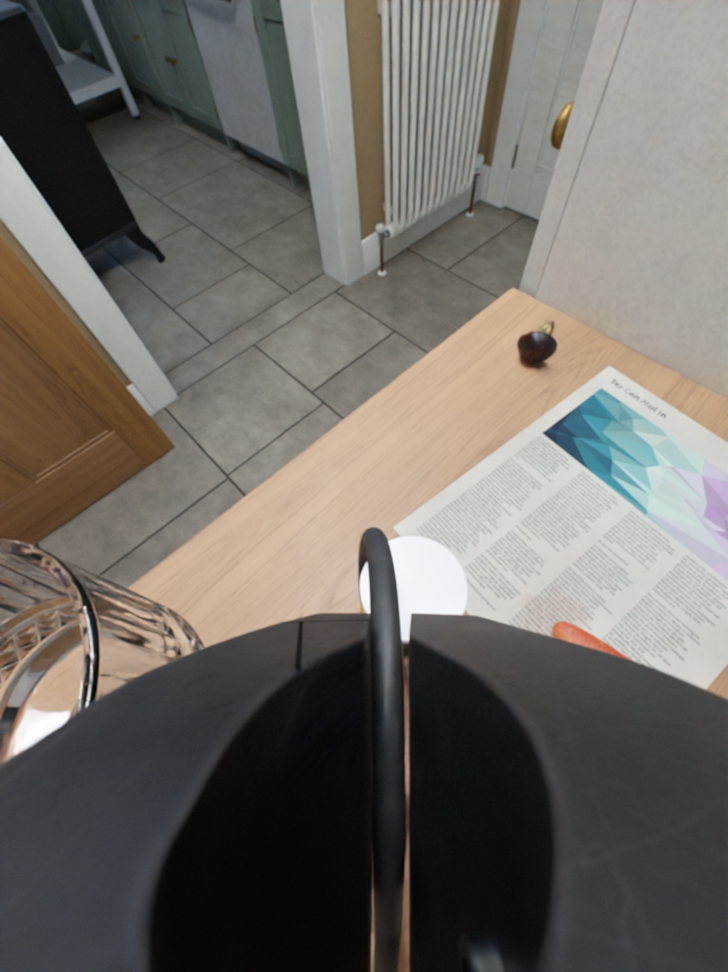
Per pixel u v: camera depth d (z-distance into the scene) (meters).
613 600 0.288
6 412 1.054
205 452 1.489
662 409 0.362
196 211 2.271
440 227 2.053
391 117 1.522
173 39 2.262
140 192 2.411
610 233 0.351
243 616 0.300
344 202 1.590
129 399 1.255
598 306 0.399
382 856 0.082
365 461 0.357
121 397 1.233
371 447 0.364
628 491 0.327
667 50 0.261
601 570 0.299
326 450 0.365
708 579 0.291
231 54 2.004
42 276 1.101
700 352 0.358
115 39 2.679
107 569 1.296
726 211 0.289
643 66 0.274
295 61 1.295
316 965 0.052
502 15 1.578
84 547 1.335
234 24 1.870
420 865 0.062
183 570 0.320
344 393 1.576
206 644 0.293
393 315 1.767
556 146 0.379
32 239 1.027
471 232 2.016
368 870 0.068
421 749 0.060
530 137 1.814
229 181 2.405
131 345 1.364
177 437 1.526
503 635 0.064
